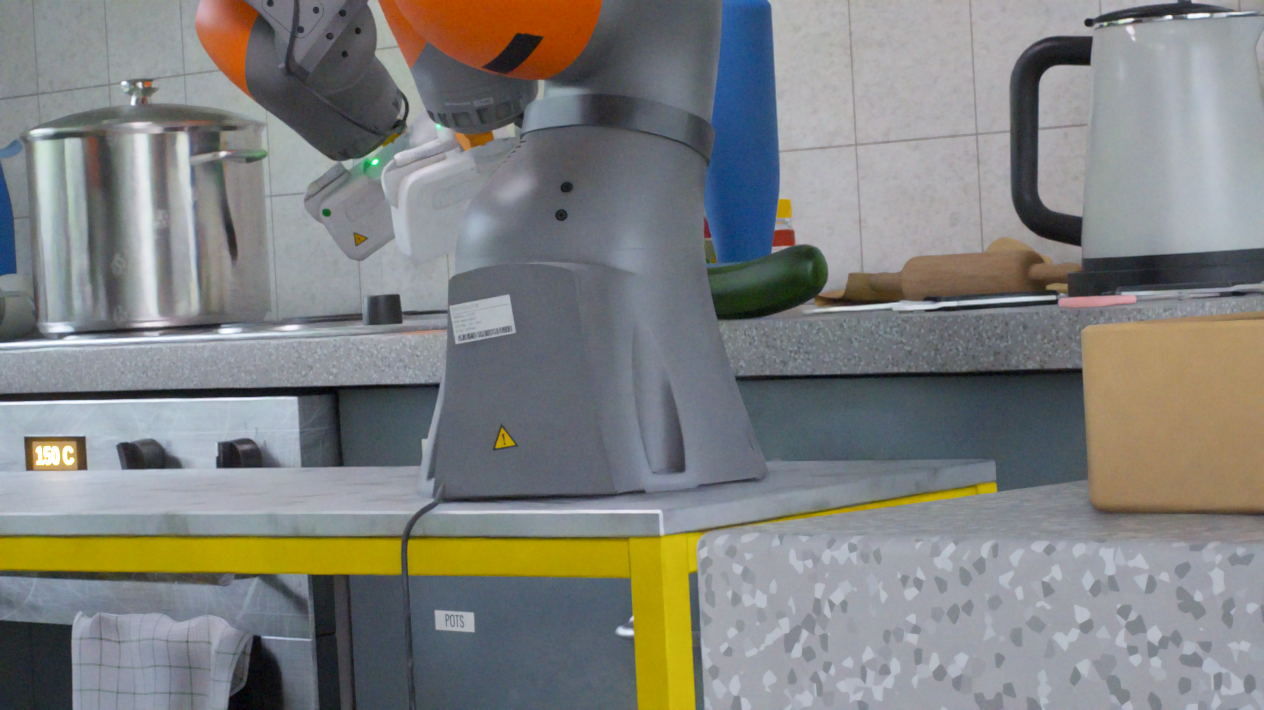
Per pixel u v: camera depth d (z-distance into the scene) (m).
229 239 3.283
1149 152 2.559
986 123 3.121
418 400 2.841
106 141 3.241
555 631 2.737
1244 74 2.575
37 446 3.166
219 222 3.274
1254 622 0.473
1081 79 3.040
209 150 3.267
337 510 2.186
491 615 2.791
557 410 2.167
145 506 2.339
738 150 2.838
